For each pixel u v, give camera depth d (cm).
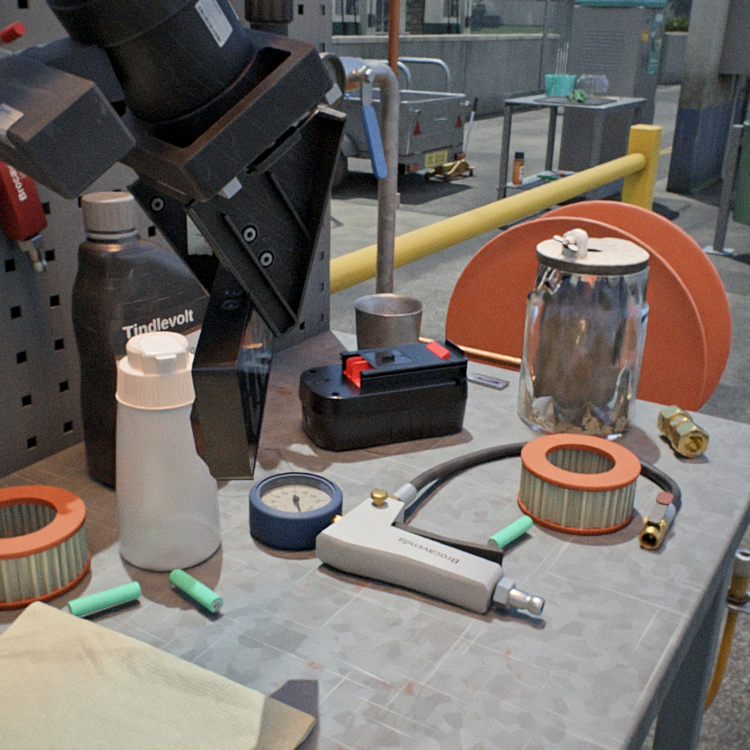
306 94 35.2
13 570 57.8
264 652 55.1
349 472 77.0
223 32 34.6
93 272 67.3
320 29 97.5
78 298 68.5
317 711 50.6
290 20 81.8
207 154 33.4
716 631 91.3
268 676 53.2
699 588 62.4
